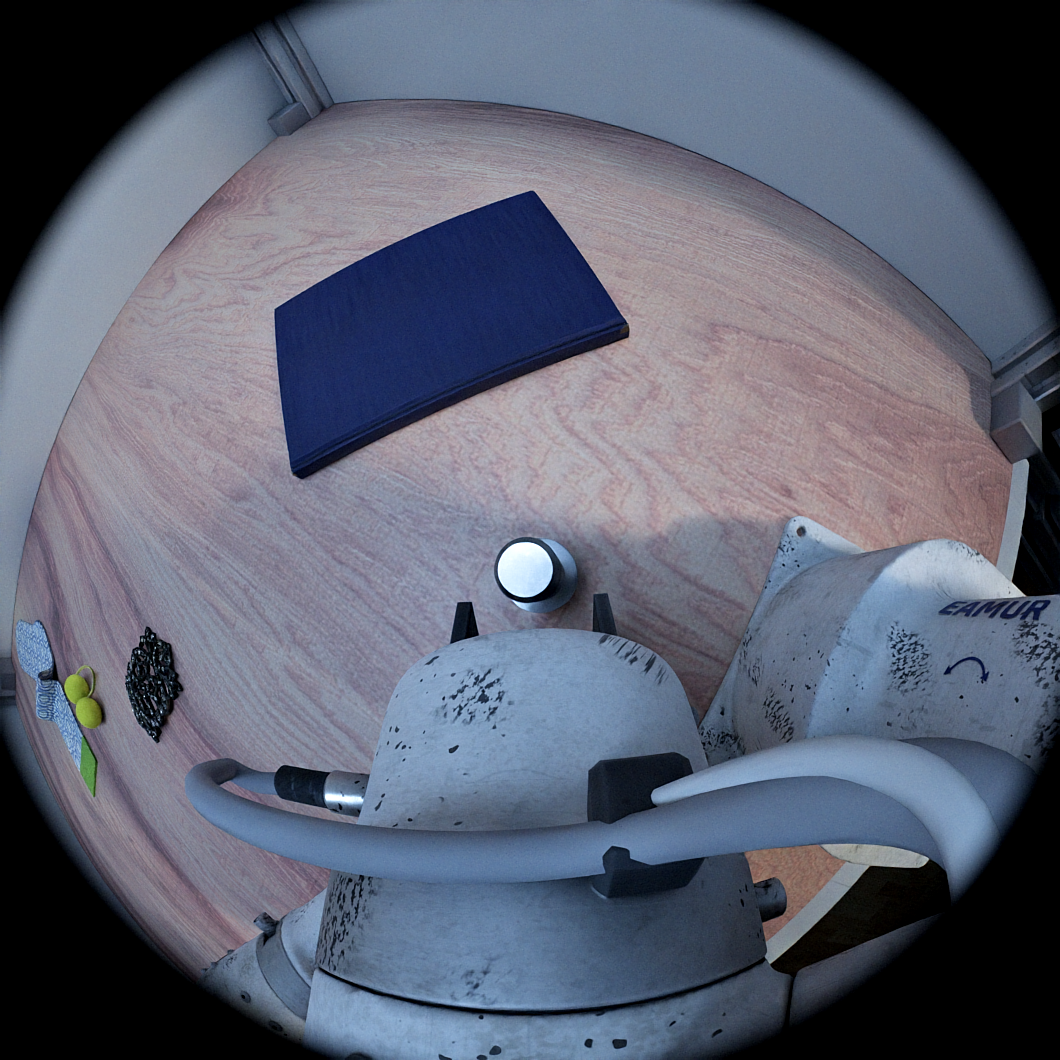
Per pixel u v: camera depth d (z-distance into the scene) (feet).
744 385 0.627
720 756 0.525
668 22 0.379
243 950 0.271
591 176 0.745
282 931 0.305
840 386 0.604
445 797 0.189
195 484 0.737
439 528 0.649
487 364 0.645
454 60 0.707
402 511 0.661
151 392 0.824
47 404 0.831
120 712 0.686
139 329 0.906
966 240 0.384
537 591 0.403
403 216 0.785
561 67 0.638
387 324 0.686
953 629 0.239
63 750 0.713
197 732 0.648
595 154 0.760
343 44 0.665
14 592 0.872
